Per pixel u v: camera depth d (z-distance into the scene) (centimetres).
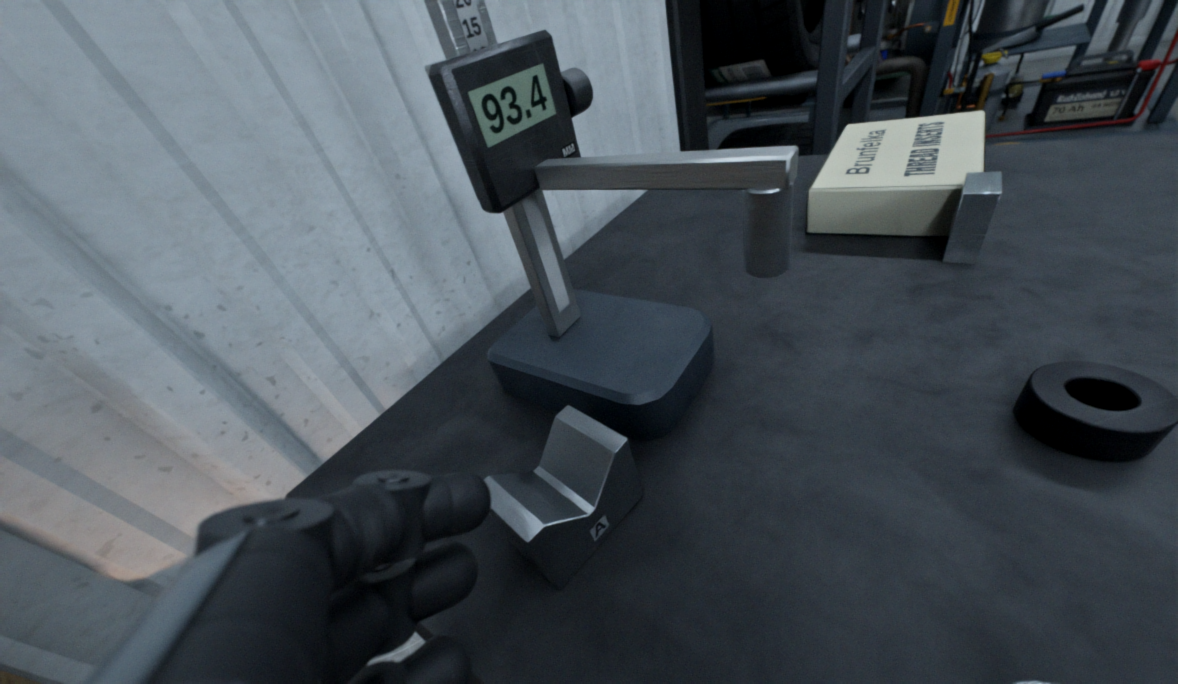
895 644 15.3
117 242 29.1
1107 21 312.7
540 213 24.7
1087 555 16.1
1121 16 207.0
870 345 26.4
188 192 30.7
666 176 17.8
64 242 27.0
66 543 29.9
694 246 41.1
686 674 16.0
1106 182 33.8
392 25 39.7
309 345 39.0
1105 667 13.9
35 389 27.8
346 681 8.2
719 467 22.3
